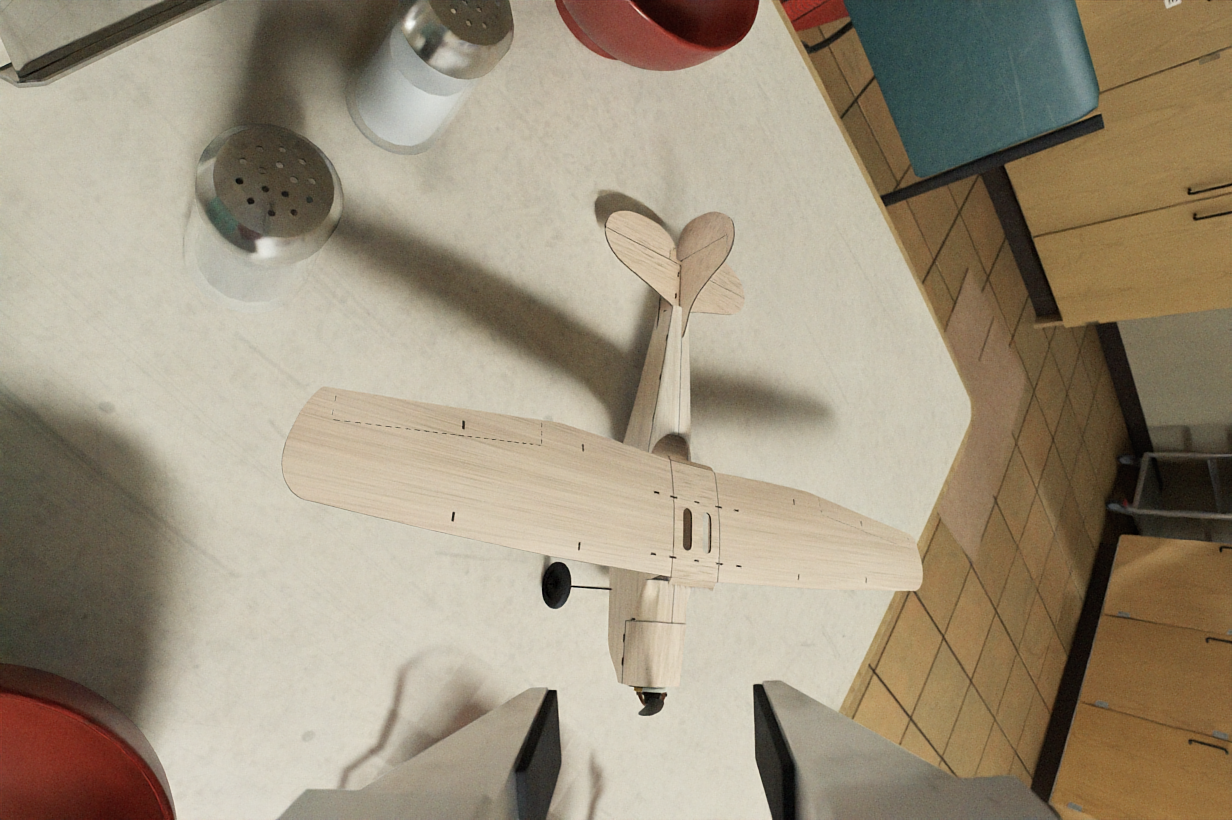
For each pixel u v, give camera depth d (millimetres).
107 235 207
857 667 469
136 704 208
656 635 279
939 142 797
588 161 332
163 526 216
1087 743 2461
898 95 787
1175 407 3215
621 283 343
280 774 235
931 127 791
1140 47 1704
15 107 192
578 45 330
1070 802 2349
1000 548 2349
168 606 216
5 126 190
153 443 215
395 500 191
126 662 207
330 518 251
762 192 416
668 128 367
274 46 240
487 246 296
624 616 291
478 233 293
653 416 316
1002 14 676
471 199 291
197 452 223
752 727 397
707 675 374
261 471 236
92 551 203
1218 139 1749
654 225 341
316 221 172
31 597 192
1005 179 2295
